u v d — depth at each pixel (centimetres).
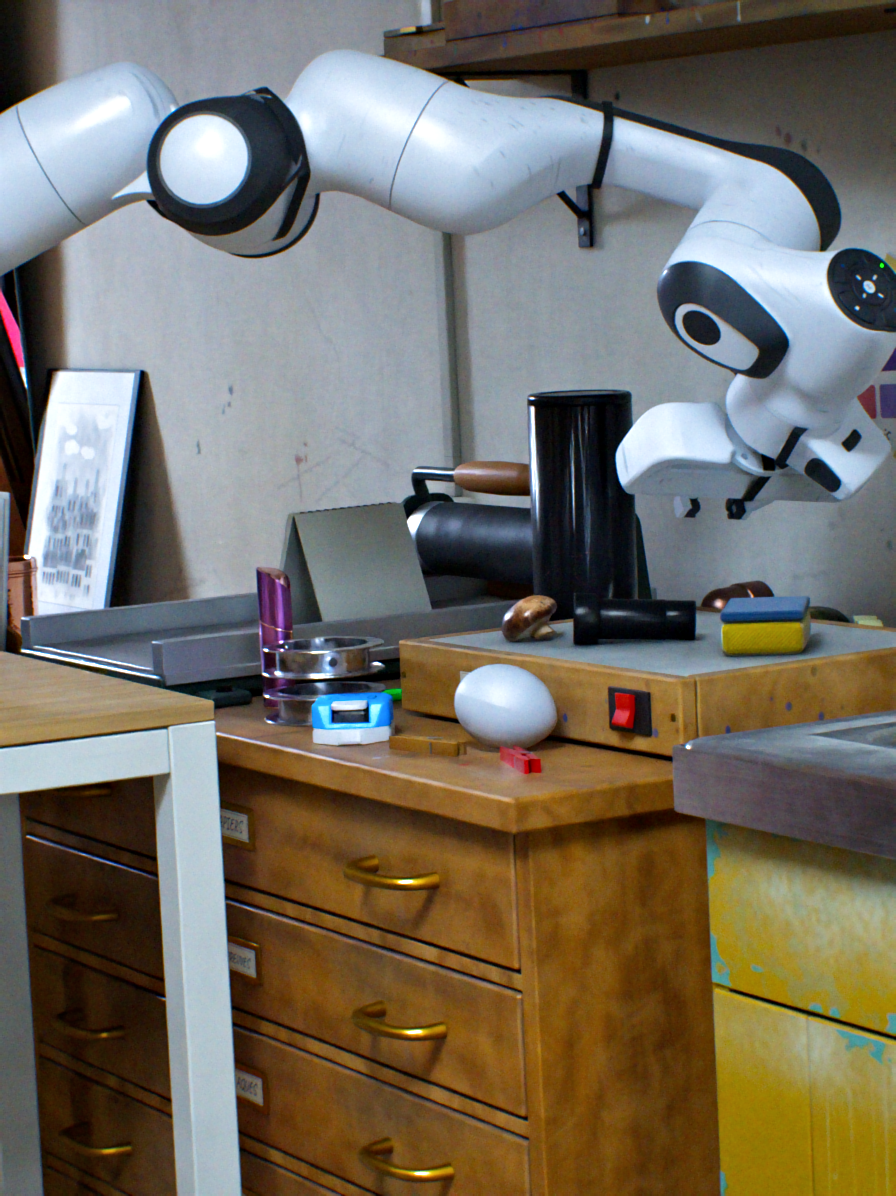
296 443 373.7
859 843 189.7
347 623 284.4
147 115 252.3
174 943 253.4
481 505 314.3
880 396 280.5
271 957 260.7
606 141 251.7
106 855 287.4
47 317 430.6
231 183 244.4
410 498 322.5
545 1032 227.0
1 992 291.7
